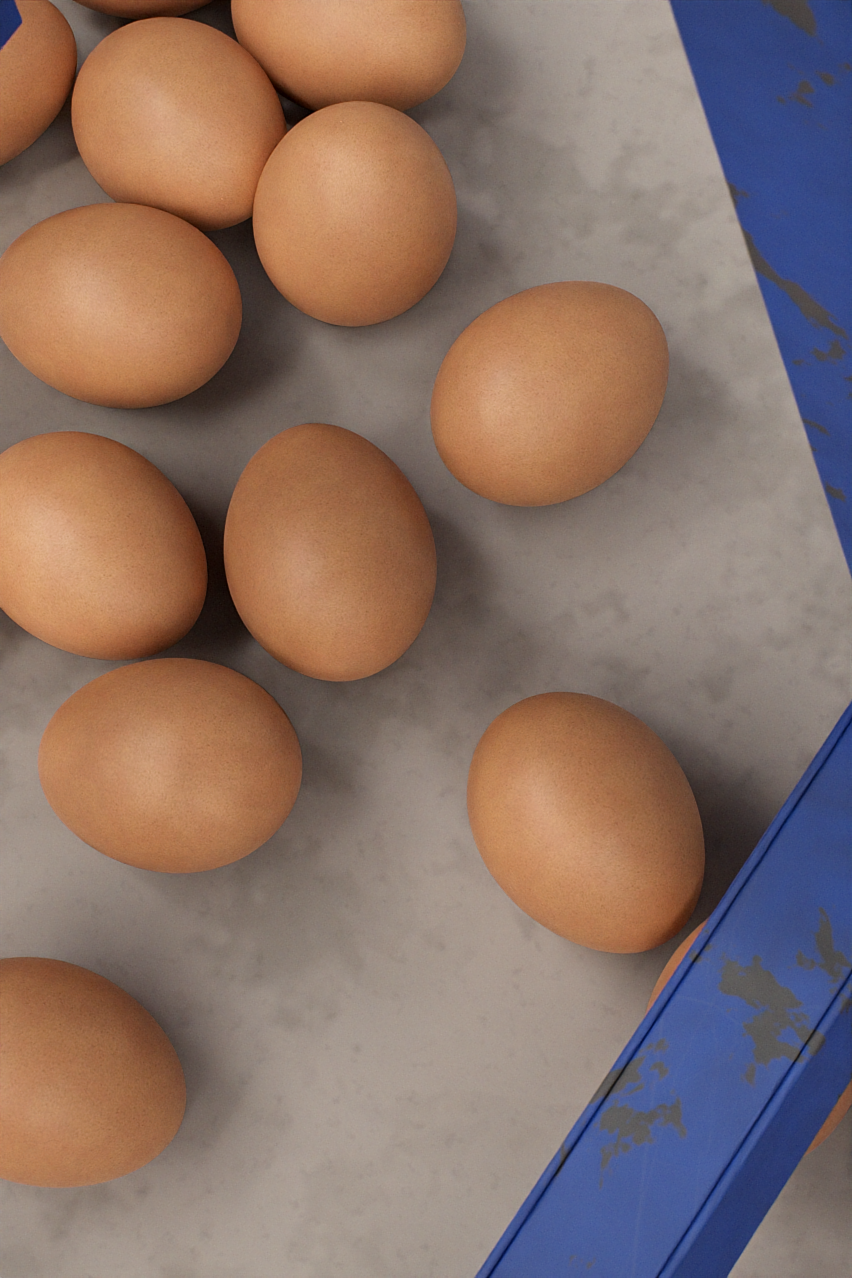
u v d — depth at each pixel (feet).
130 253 1.956
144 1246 1.898
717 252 2.094
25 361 2.009
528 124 2.132
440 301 2.093
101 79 2.022
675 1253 1.071
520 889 1.858
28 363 2.008
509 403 1.916
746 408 2.056
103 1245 1.900
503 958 1.944
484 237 2.106
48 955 1.960
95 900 1.970
